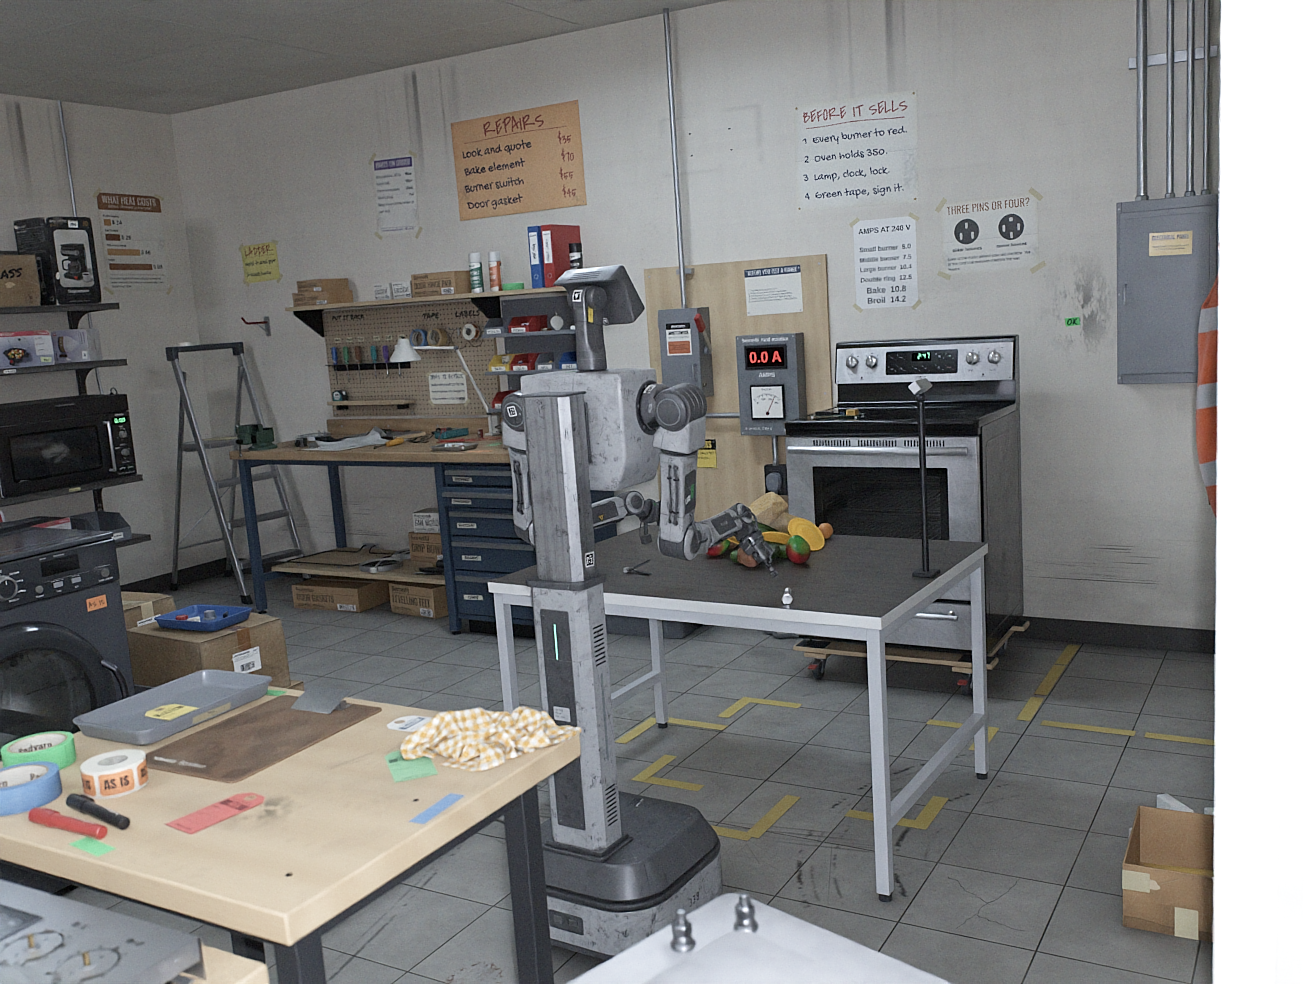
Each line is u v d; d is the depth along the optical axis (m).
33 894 1.343
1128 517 4.775
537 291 5.697
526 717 1.751
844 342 4.989
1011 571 4.653
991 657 4.413
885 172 5.026
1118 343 4.590
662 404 2.650
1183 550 4.693
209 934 3.023
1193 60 4.346
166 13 4.874
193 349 6.730
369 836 1.460
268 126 6.732
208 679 2.115
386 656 5.423
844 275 5.194
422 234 6.315
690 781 3.789
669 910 2.723
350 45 5.648
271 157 6.761
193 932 3.039
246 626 3.823
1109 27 4.508
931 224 4.968
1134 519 4.765
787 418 5.318
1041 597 5.004
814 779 3.741
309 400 6.937
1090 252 4.677
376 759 1.715
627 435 2.655
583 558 2.658
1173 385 4.609
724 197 5.414
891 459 4.353
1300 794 0.999
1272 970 1.041
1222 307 0.972
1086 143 4.617
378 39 5.564
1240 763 1.025
